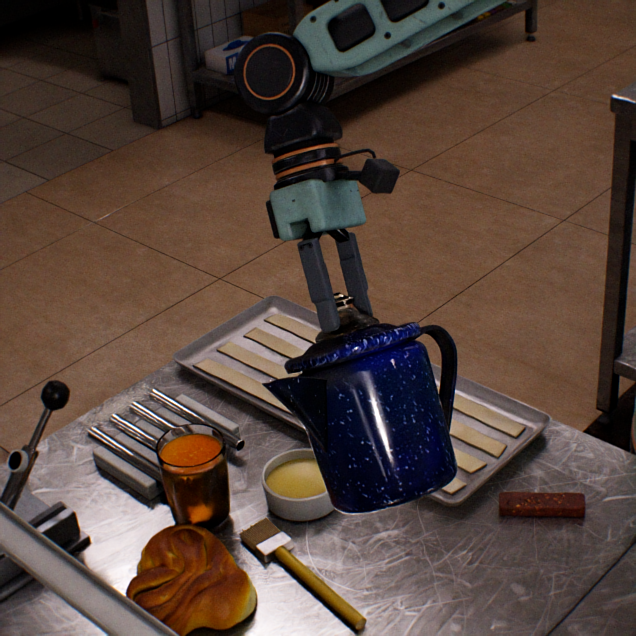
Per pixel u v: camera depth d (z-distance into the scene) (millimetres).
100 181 4182
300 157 1042
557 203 3823
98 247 3764
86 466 1482
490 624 1218
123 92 4912
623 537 1313
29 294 3541
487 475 1410
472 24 4765
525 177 3996
